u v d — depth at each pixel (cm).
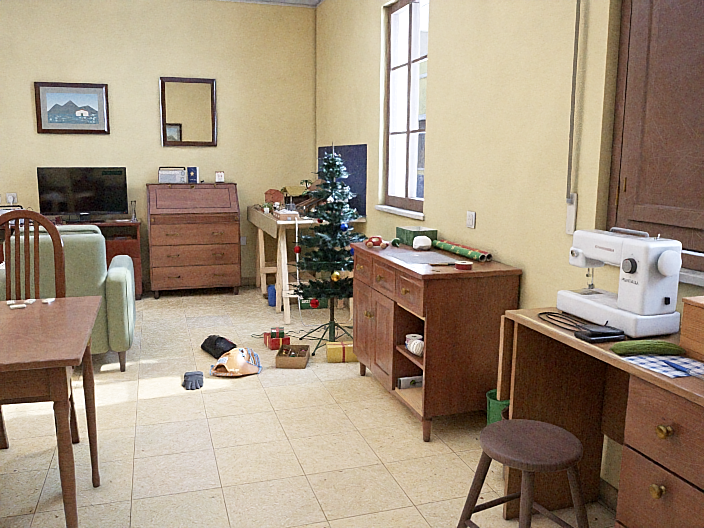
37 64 521.2
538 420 211.3
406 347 291.9
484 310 269.7
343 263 392.3
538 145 256.9
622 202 218.8
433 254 307.7
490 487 236.3
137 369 364.9
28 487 231.9
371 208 459.3
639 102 206.4
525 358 205.3
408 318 296.1
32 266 331.3
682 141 190.2
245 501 225.3
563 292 198.9
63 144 537.9
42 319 194.4
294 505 223.0
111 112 545.5
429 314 261.7
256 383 344.4
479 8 297.1
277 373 360.9
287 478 242.1
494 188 292.0
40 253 331.6
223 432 282.3
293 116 595.6
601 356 159.4
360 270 339.5
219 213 548.1
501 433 182.3
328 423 293.1
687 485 135.3
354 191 495.3
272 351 401.9
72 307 210.4
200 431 283.0
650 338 172.0
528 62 260.7
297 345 392.2
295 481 239.8
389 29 422.5
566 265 242.7
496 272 266.1
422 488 235.4
